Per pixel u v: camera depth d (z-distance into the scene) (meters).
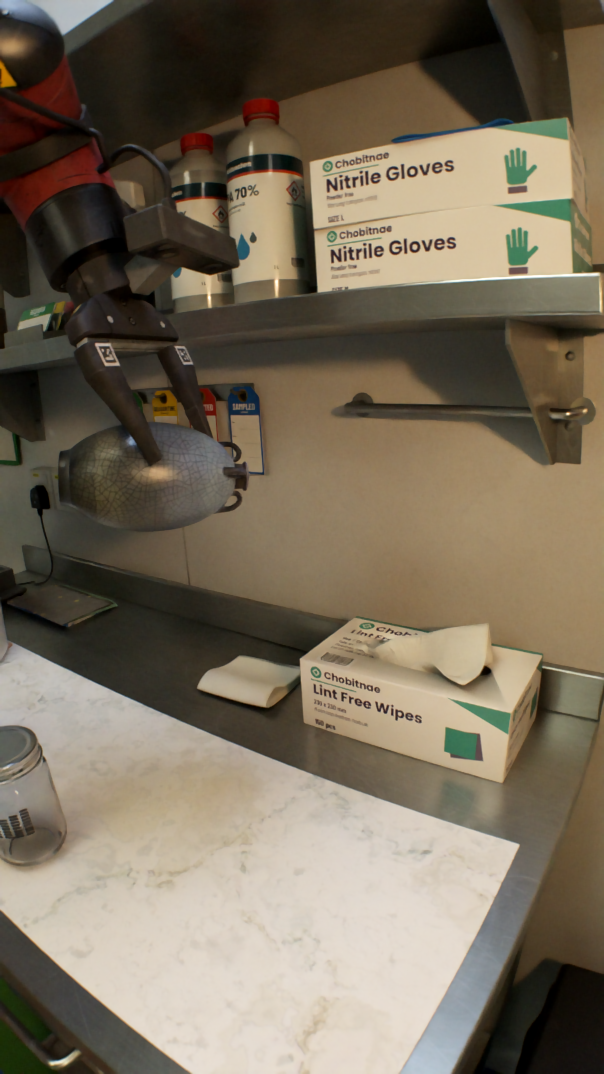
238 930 0.423
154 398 0.976
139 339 0.451
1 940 0.404
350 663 0.669
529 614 0.716
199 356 0.911
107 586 1.150
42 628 1.016
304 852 0.505
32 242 0.416
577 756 0.598
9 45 0.282
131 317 0.436
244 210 0.594
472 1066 0.766
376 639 0.720
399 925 0.418
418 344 0.707
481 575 0.741
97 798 0.584
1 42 0.279
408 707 0.617
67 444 1.175
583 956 0.786
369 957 0.391
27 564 1.326
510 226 0.435
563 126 0.389
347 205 0.507
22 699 0.780
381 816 0.544
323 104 0.677
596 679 0.644
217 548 0.999
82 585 1.205
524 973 0.863
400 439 0.757
